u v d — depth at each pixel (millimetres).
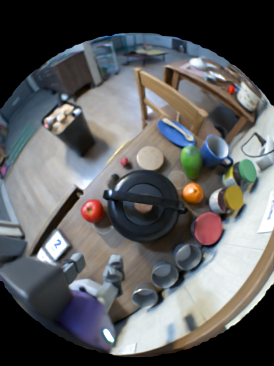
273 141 263
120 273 120
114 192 264
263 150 287
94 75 1312
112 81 1564
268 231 158
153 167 421
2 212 1296
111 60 1768
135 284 381
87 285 343
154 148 432
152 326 224
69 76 1048
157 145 456
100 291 82
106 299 78
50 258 404
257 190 290
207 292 207
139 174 345
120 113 1418
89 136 1187
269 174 249
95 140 1367
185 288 293
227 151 352
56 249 393
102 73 1396
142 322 273
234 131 814
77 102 1514
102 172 450
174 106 503
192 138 439
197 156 363
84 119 972
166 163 444
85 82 1338
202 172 433
